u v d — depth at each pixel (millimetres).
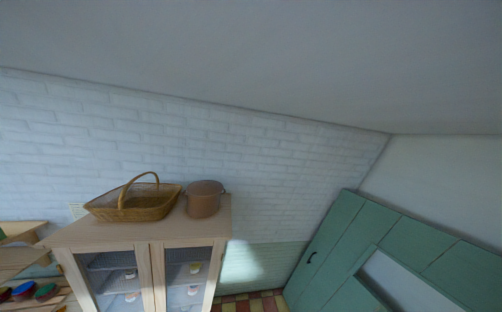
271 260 1166
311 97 353
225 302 1231
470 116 344
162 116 571
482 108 286
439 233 509
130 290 552
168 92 497
